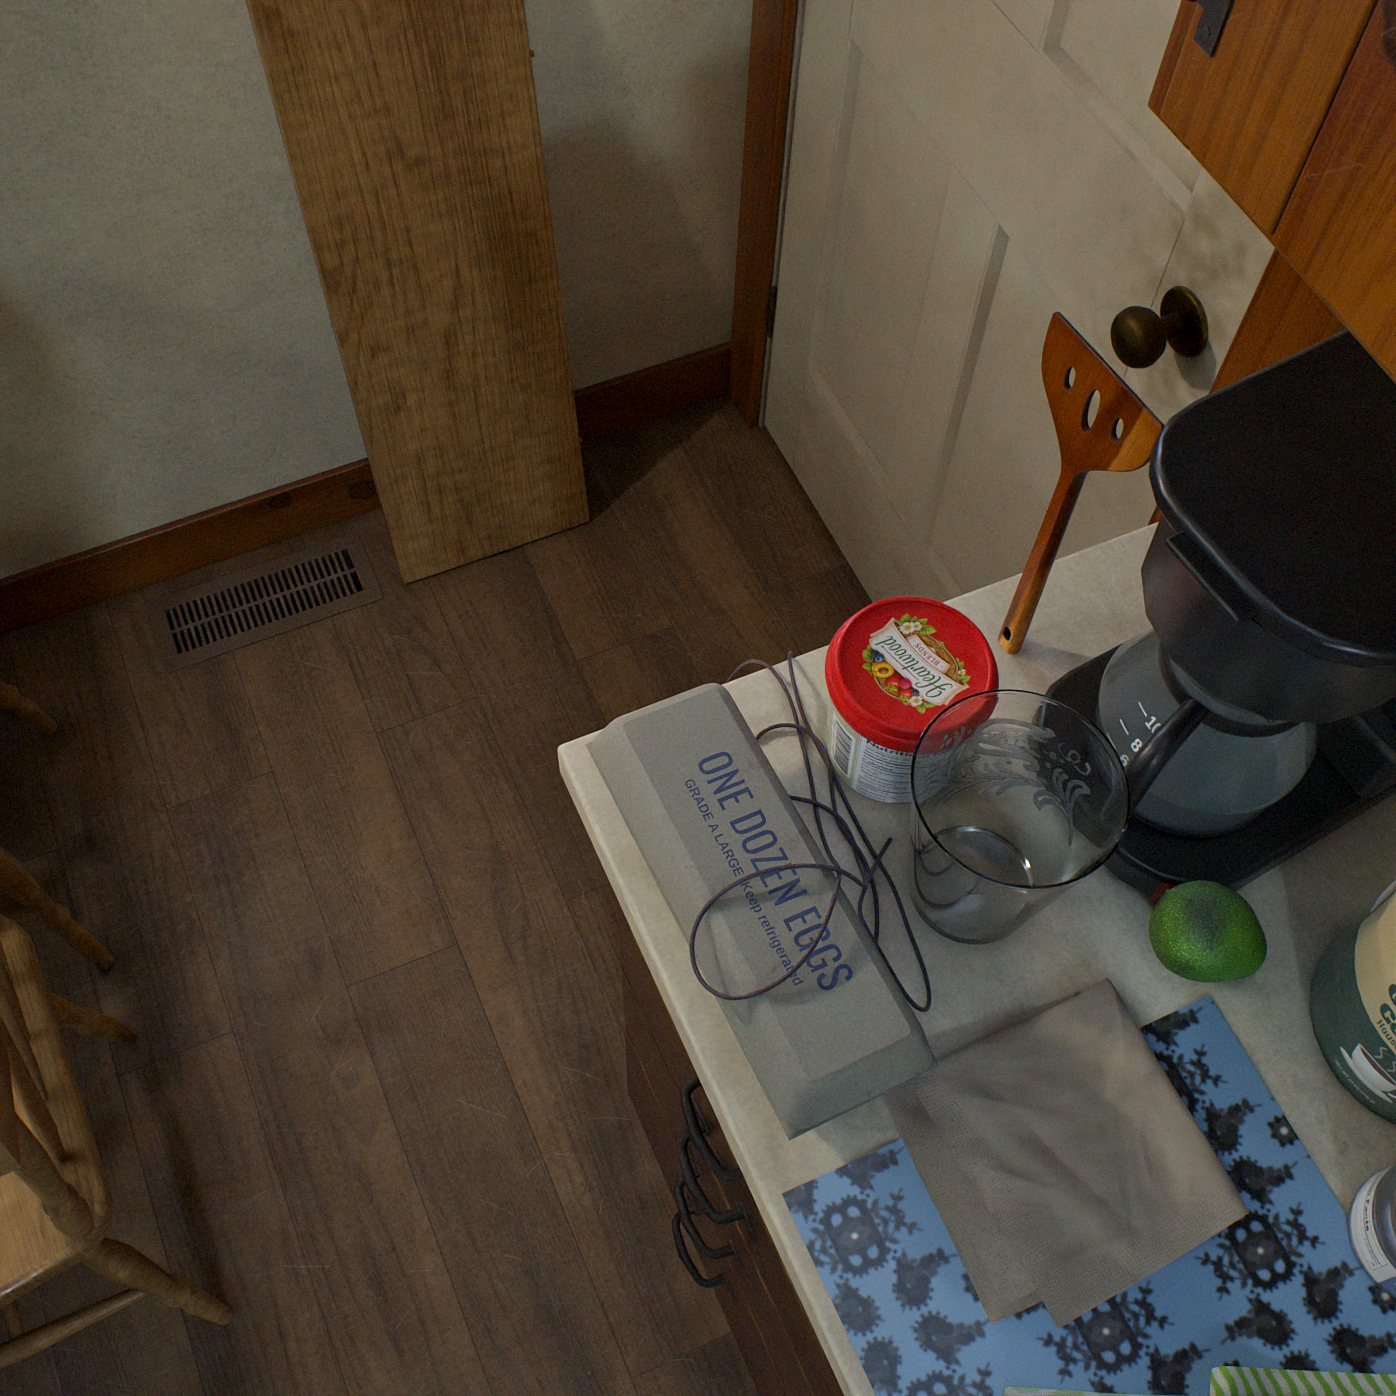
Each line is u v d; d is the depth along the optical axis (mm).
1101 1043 961
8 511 2010
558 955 1954
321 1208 1784
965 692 972
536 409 2098
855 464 2101
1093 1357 870
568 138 1895
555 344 2030
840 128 1780
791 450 2321
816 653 1116
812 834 1042
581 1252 1765
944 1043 968
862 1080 890
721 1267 1482
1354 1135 940
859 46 1659
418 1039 1893
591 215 2020
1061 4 1299
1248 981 992
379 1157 1817
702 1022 972
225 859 2013
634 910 1012
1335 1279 893
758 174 2000
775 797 974
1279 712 823
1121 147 1284
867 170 1775
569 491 2238
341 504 2268
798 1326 1141
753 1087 951
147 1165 1805
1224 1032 972
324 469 2210
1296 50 612
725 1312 1597
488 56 1691
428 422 2036
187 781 2071
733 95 1948
